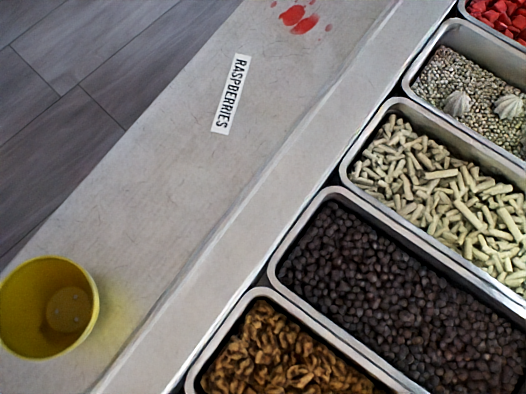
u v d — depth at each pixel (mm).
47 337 499
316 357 601
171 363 505
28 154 1571
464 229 653
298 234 649
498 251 647
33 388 500
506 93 743
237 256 540
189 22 1730
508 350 607
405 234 624
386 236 664
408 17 638
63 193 1531
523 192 676
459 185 669
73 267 493
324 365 599
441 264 621
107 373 481
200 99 604
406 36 629
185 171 574
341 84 607
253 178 563
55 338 501
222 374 597
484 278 607
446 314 621
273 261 612
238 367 592
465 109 720
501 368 603
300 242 650
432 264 640
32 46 1696
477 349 610
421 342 611
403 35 629
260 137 588
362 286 630
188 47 1698
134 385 498
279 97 605
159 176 572
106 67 1672
